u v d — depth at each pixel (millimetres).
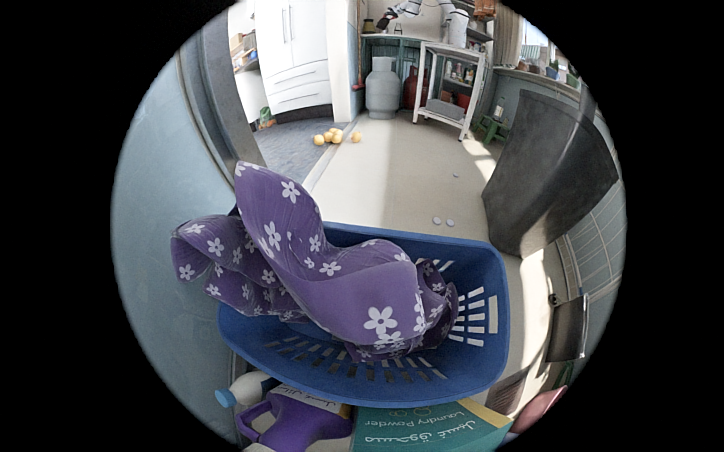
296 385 90
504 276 163
